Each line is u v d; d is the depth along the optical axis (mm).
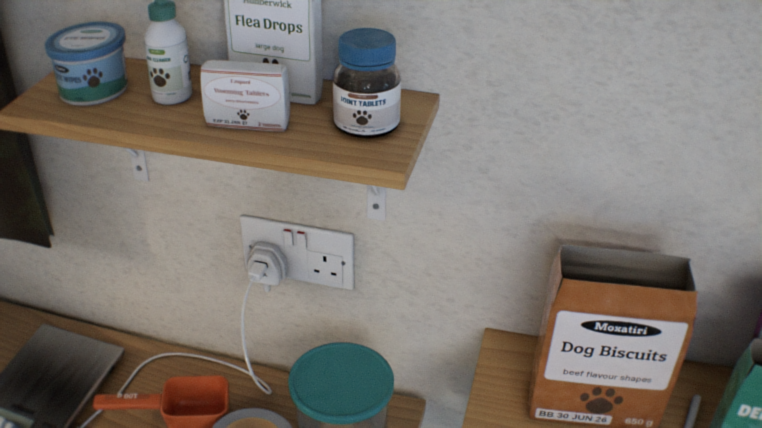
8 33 912
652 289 729
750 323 873
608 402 817
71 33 795
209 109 740
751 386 699
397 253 946
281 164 715
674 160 787
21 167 934
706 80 731
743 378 702
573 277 811
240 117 740
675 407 862
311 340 1068
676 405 865
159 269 1069
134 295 1114
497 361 927
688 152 778
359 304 1008
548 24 744
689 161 783
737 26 693
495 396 881
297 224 956
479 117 819
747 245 818
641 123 775
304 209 945
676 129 768
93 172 1001
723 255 833
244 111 735
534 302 935
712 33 704
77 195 1033
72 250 1098
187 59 776
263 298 1047
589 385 806
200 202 981
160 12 736
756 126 742
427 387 1063
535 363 840
